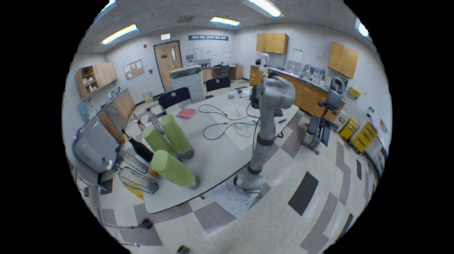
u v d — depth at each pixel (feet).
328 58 3.414
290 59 6.715
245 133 1.831
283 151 3.848
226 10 4.228
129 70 5.658
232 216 1.862
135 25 2.243
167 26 5.171
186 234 1.140
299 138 4.370
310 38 3.800
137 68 6.269
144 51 5.767
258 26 7.183
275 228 1.250
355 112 2.521
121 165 2.533
